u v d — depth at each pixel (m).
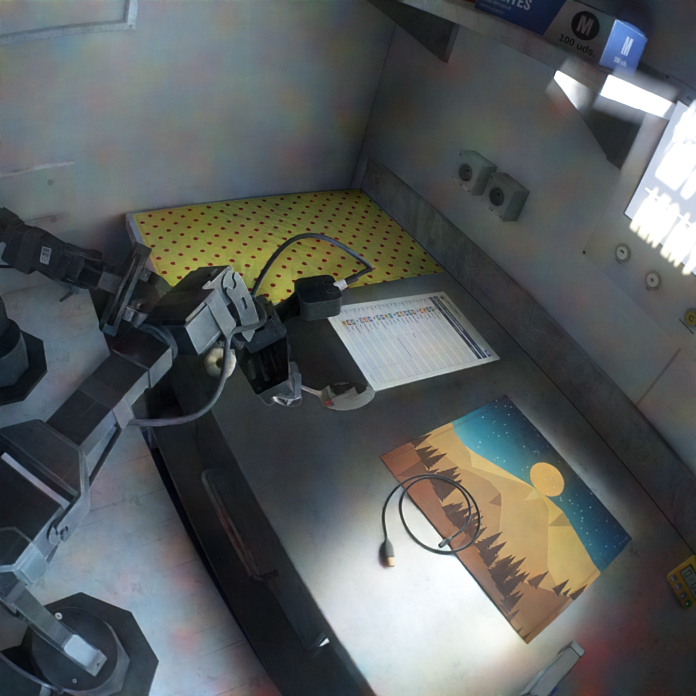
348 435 0.806
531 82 0.905
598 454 0.891
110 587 0.677
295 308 0.590
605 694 0.545
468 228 1.164
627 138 0.764
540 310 1.004
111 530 0.746
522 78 0.920
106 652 0.538
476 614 0.626
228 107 1.135
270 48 1.072
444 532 0.712
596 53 0.552
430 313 1.072
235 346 0.570
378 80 1.284
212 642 0.660
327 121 1.307
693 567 0.653
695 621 0.645
